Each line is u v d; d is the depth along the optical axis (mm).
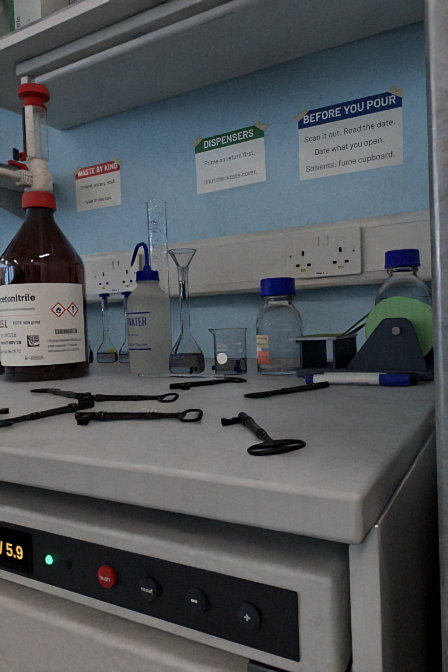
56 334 783
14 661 423
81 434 386
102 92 1126
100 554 369
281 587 301
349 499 235
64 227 1346
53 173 1358
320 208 1005
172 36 917
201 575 326
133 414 430
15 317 775
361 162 961
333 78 981
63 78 1056
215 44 949
